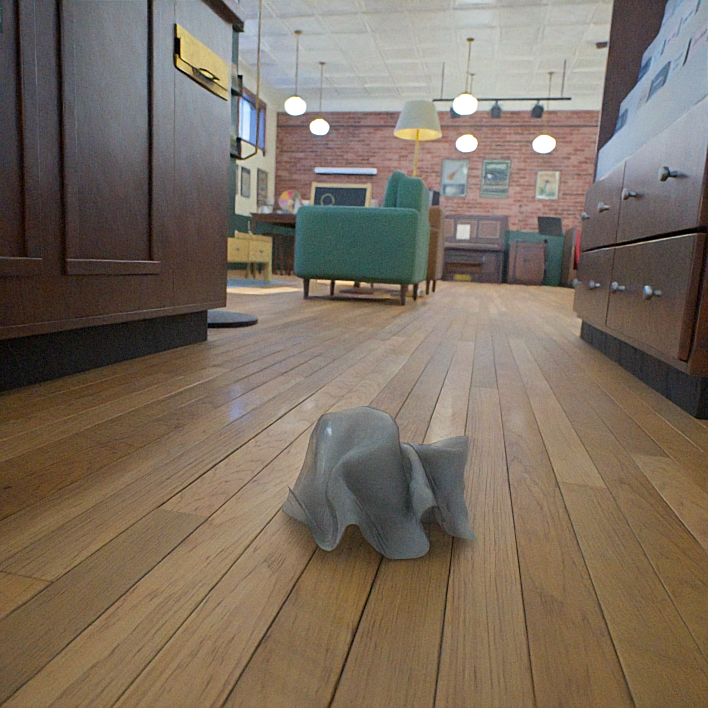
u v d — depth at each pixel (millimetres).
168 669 344
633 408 1098
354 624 396
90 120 1046
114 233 1142
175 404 948
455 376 1325
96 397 965
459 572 471
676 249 1098
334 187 6340
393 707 323
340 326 2232
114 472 645
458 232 11142
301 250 3620
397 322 2523
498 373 1394
